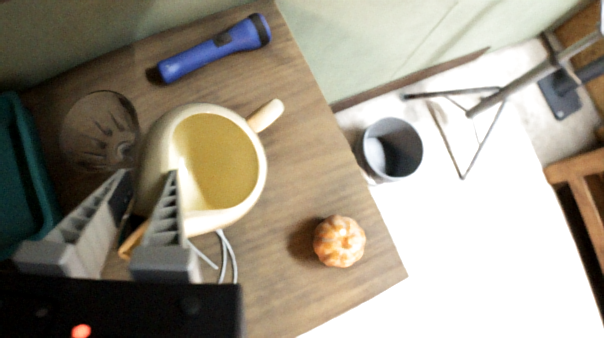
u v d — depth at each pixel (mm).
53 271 115
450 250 1416
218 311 105
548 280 1451
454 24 1046
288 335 425
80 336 89
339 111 1482
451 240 1427
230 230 447
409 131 1305
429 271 1381
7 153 419
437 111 1568
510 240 1469
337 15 700
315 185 478
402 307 1329
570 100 1707
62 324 91
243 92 495
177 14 482
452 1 858
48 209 363
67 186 426
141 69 482
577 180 1393
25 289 100
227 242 439
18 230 398
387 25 852
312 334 1257
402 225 1412
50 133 439
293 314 432
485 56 1702
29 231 400
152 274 119
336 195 479
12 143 423
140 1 419
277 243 452
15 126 429
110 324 95
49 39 390
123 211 176
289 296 438
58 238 135
